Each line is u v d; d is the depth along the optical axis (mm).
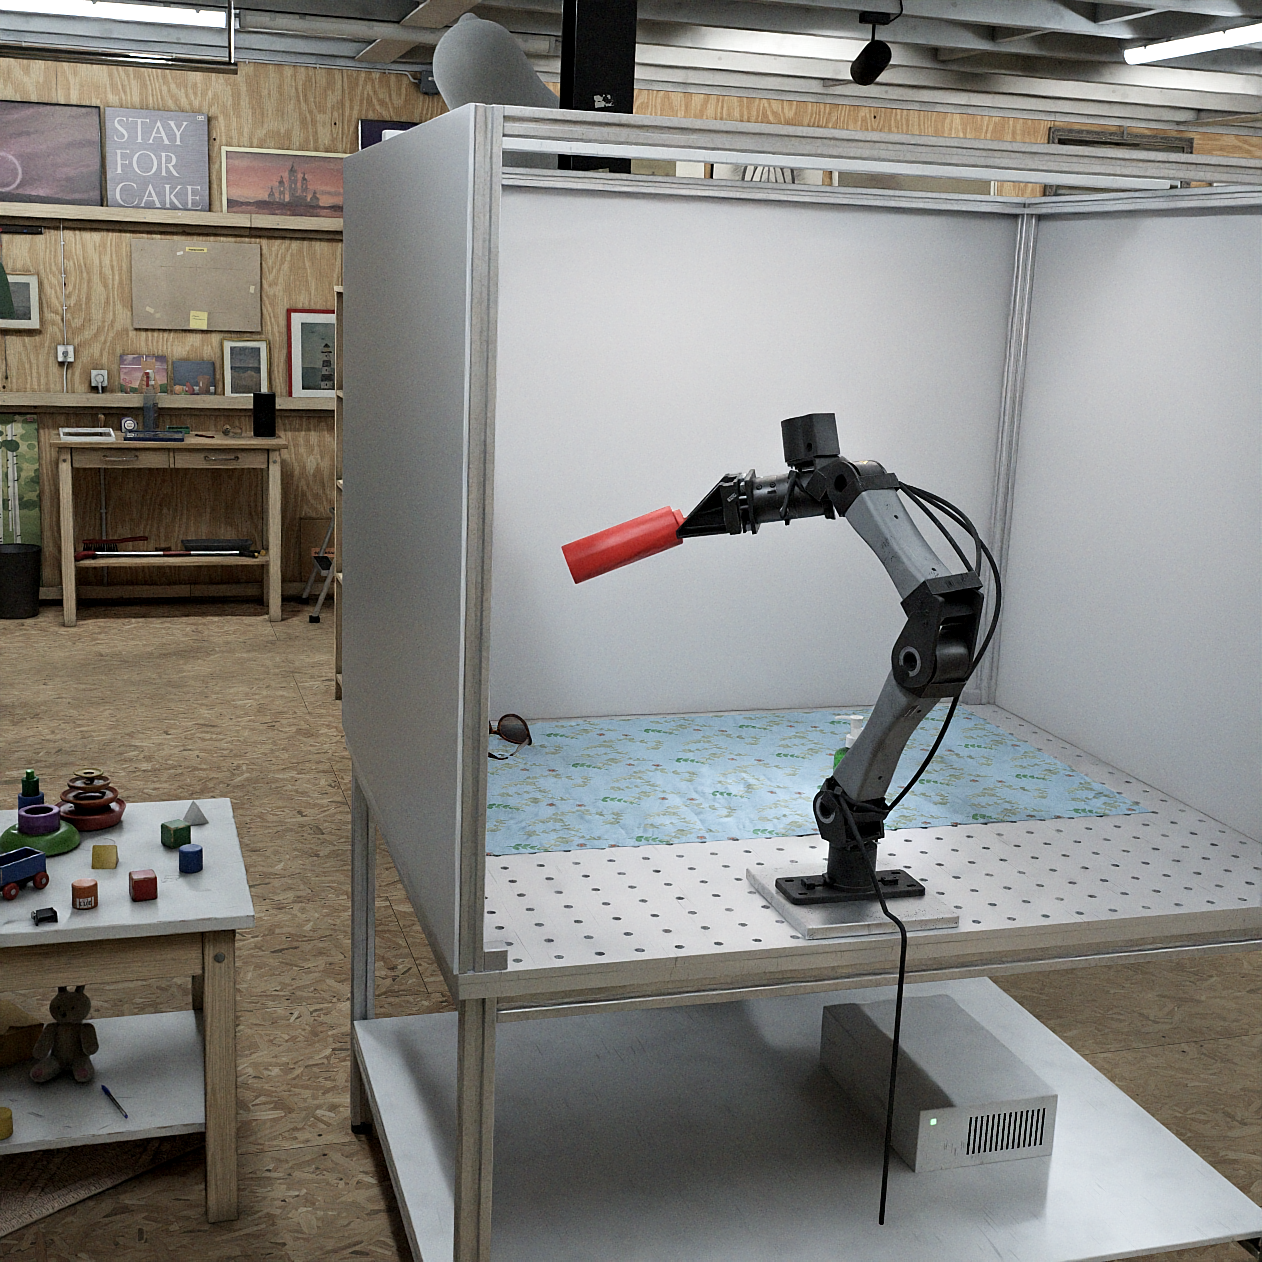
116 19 6432
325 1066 3284
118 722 5622
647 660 3045
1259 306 2458
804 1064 2883
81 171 7079
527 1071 2817
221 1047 2672
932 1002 2904
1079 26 5722
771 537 3063
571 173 2778
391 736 2332
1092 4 5718
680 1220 2392
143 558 7181
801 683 3148
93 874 2747
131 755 5260
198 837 2942
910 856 2366
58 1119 2736
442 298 1872
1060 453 2996
